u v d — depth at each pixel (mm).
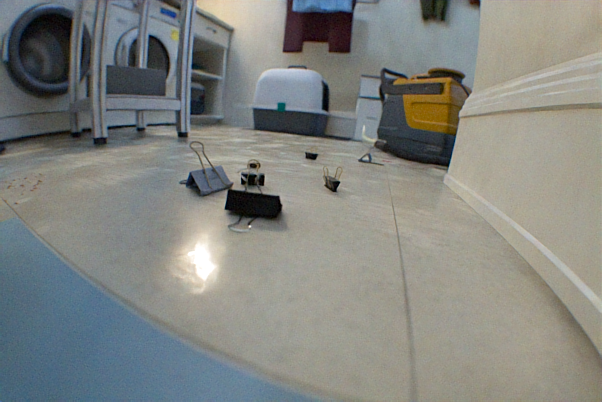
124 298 104
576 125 131
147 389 64
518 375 75
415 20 1430
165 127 1342
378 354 94
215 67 1975
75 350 68
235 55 1927
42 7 529
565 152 147
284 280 138
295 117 1509
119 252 140
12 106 598
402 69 1581
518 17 227
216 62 1957
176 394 65
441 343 99
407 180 472
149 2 806
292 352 92
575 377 63
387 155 913
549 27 163
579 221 124
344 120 1819
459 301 129
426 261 173
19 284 86
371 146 1277
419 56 1512
